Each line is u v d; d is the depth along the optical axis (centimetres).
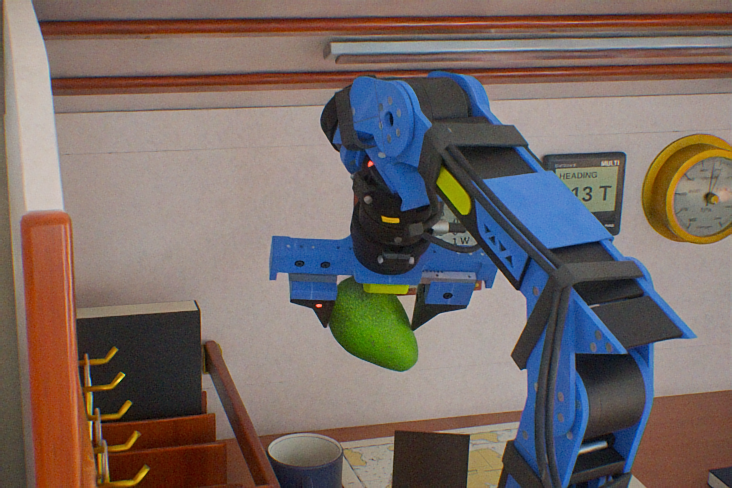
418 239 104.0
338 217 159.0
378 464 158.4
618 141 166.1
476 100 96.1
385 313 113.7
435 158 89.9
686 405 177.7
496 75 145.9
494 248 86.4
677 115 167.2
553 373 78.7
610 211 167.1
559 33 132.3
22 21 81.2
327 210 158.3
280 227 157.3
